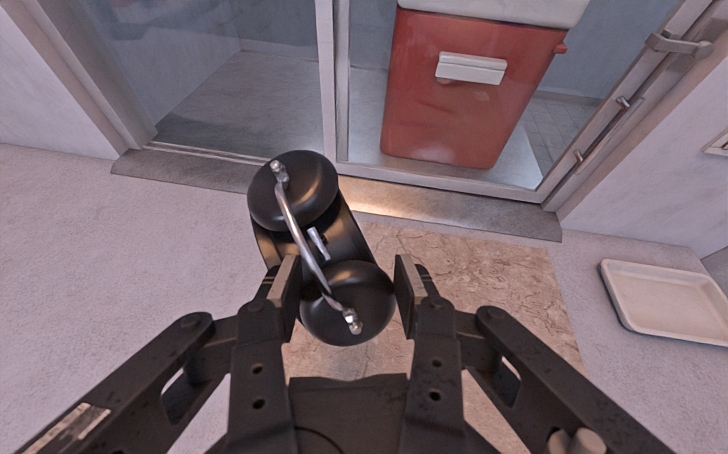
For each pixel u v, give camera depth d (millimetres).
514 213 605
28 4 430
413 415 56
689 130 412
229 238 530
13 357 385
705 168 455
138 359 73
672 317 492
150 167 611
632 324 455
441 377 65
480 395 395
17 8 427
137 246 505
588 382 70
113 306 437
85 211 544
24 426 341
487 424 374
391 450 56
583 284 524
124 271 474
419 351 72
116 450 60
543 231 583
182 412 80
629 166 471
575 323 475
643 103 419
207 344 85
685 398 415
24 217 525
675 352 457
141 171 608
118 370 70
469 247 553
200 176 605
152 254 497
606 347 453
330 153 591
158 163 621
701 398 417
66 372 379
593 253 571
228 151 663
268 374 64
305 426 59
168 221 544
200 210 566
